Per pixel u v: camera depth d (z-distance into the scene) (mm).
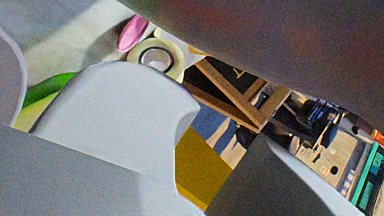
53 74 308
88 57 334
